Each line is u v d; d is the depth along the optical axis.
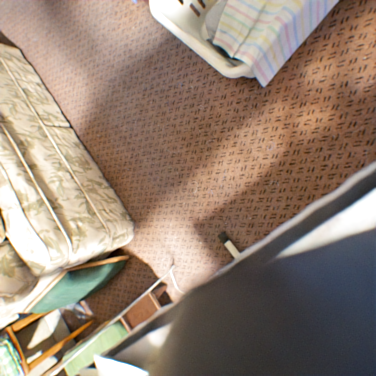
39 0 1.323
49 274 0.909
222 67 0.660
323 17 0.682
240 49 0.745
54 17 1.283
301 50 0.779
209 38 0.891
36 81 1.327
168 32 0.988
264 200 0.882
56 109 1.292
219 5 0.831
